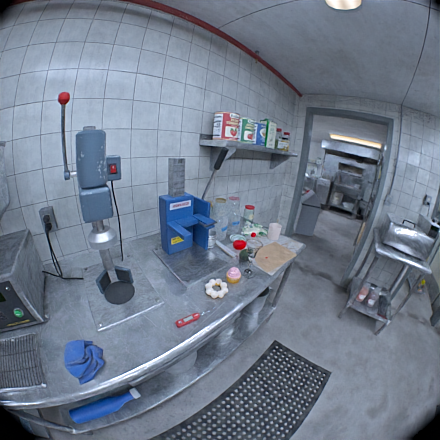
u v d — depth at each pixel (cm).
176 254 80.7
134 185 83.0
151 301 51.6
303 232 307.2
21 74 20.8
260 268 78.1
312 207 287.7
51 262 56.7
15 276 22.0
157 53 62.6
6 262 22.1
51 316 32.5
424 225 79.6
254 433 41.7
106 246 41.0
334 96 141.2
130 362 30.4
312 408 52.9
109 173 51.3
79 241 67.5
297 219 313.8
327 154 507.3
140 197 87.6
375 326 108.5
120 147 71.1
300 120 178.7
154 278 64.8
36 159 42.6
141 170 83.3
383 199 130.0
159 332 42.3
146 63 61.8
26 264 31.4
